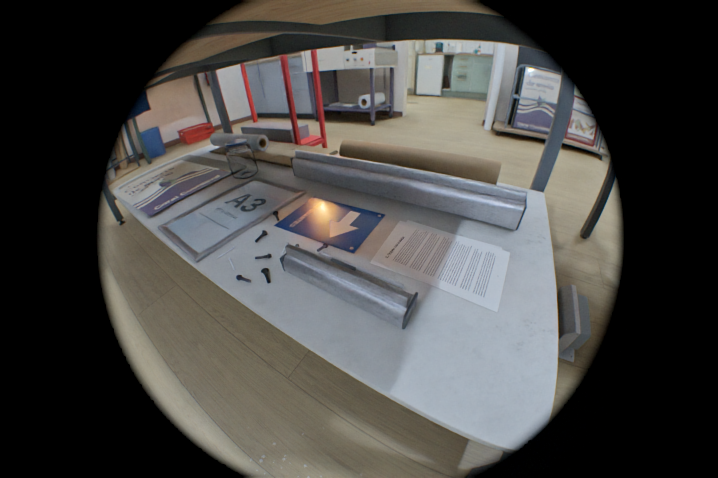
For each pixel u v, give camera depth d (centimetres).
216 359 60.1
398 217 72.6
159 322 69.2
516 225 62.1
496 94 222.1
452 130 243.2
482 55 397.9
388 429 46.7
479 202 64.6
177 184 103.0
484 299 46.8
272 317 45.9
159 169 125.9
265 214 75.5
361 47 237.2
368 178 80.4
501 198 61.9
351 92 325.2
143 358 58.4
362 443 44.7
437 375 35.8
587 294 69.8
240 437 45.0
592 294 69.4
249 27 39.9
